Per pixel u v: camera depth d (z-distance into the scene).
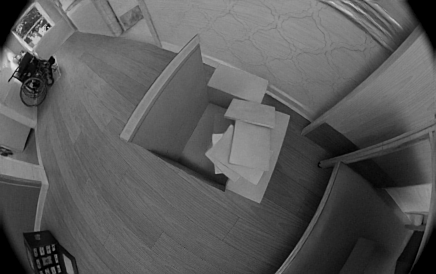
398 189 0.482
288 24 0.424
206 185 0.759
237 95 0.706
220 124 0.846
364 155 0.383
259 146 0.564
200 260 0.621
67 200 0.718
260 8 0.426
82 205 0.713
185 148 0.820
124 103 0.957
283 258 0.595
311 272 0.376
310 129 0.709
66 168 0.809
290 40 0.489
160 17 0.757
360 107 0.364
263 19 0.471
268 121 0.573
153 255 0.627
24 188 0.424
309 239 0.438
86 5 0.815
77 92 1.083
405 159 0.280
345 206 0.463
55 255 0.443
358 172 0.686
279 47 0.561
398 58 0.122
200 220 0.700
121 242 0.644
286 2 0.338
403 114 0.204
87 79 1.128
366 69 0.319
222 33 0.680
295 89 0.730
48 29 1.294
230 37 0.679
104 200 0.733
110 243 0.635
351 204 0.461
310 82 0.613
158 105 0.424
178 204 0.730
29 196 0.482
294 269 0.396
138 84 1.006
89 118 0.946
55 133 0.939
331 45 0.371
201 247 0.649
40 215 0.609
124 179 0.779
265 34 0.541
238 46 0.712
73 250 0.565
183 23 0.737
